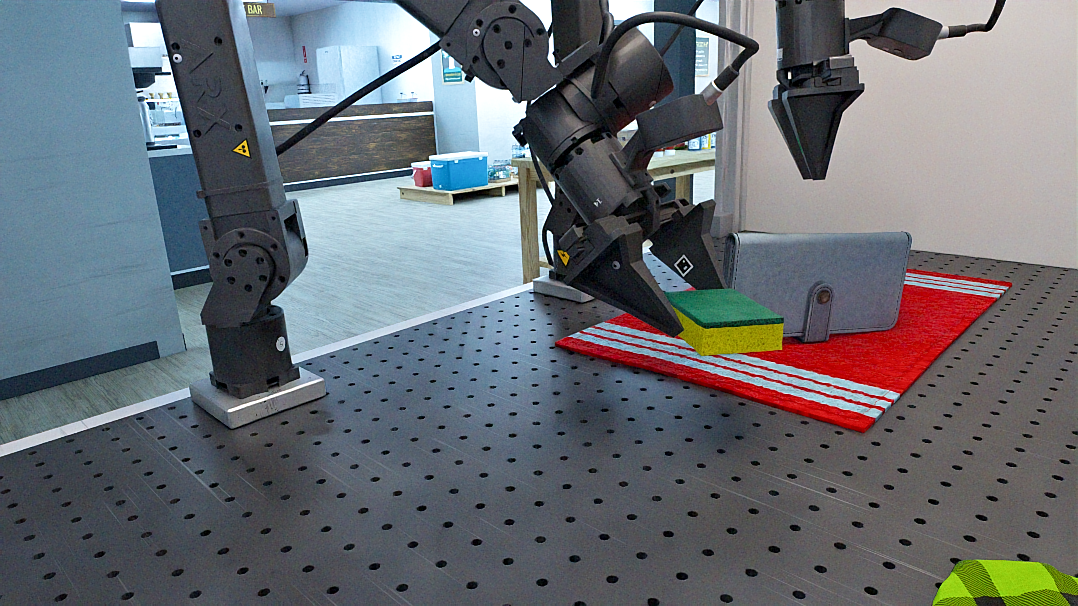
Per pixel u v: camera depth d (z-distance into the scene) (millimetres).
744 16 1062
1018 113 872
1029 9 839
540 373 616
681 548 374
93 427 544
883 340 649
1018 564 321
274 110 8948
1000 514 389
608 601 337
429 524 405
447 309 821
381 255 5291
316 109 9347
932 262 929
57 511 430
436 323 765
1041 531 372
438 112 10625
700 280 550
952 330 666
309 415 552
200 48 482
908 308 736
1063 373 568
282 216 526
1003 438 471
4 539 403
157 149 4361
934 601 310
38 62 2777
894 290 663
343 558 377
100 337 3118
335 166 9691
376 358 667
